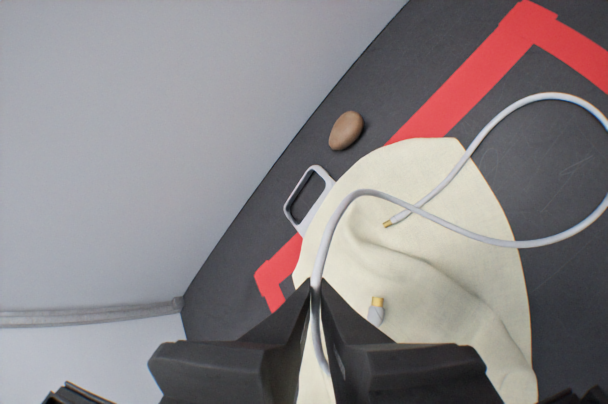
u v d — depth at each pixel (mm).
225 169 305
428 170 184
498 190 152
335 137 243
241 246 382
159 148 232
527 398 105
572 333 100
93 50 127
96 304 403
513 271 138
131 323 470
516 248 139
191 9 144
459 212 172
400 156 197
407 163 193
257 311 339
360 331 69
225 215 385
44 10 81
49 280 278
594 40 86
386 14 215
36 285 267
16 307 269
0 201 152
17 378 216
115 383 356
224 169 304
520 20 129
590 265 99
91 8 103
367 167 218
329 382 192
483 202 158
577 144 109
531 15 121
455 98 178
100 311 416
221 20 162
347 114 236
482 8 153
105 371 359
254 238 359
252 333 69
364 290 209
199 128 239
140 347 447
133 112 187
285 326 73
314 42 216
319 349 116
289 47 210
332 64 248
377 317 181
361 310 210
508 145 148
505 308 138
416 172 190
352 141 240
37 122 135
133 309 476
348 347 58
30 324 286
